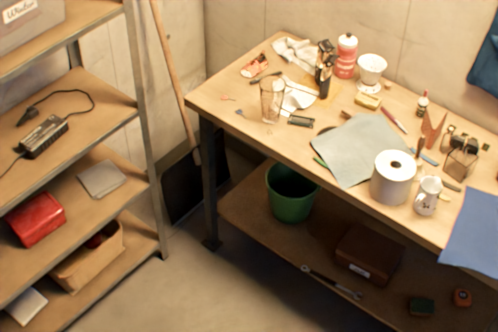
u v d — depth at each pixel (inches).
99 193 87.65
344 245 91.61
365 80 82.24
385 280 88.86
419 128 78.12
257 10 95.67
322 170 72.47
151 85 103.56
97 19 65.19
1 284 75.95
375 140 75.05
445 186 70.55
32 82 81.10
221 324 95.35
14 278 76.77
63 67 84.68
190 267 103.33
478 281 90.91
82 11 66.25
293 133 77.07
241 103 81.19
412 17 76.47
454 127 78.31
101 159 93.20
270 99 74.56
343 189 70.24
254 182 106.15
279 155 74.90
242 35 101.67
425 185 67.55
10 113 78.48
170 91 108.84
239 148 121.96
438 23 74.17
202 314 96.64
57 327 87.85
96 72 90.91
